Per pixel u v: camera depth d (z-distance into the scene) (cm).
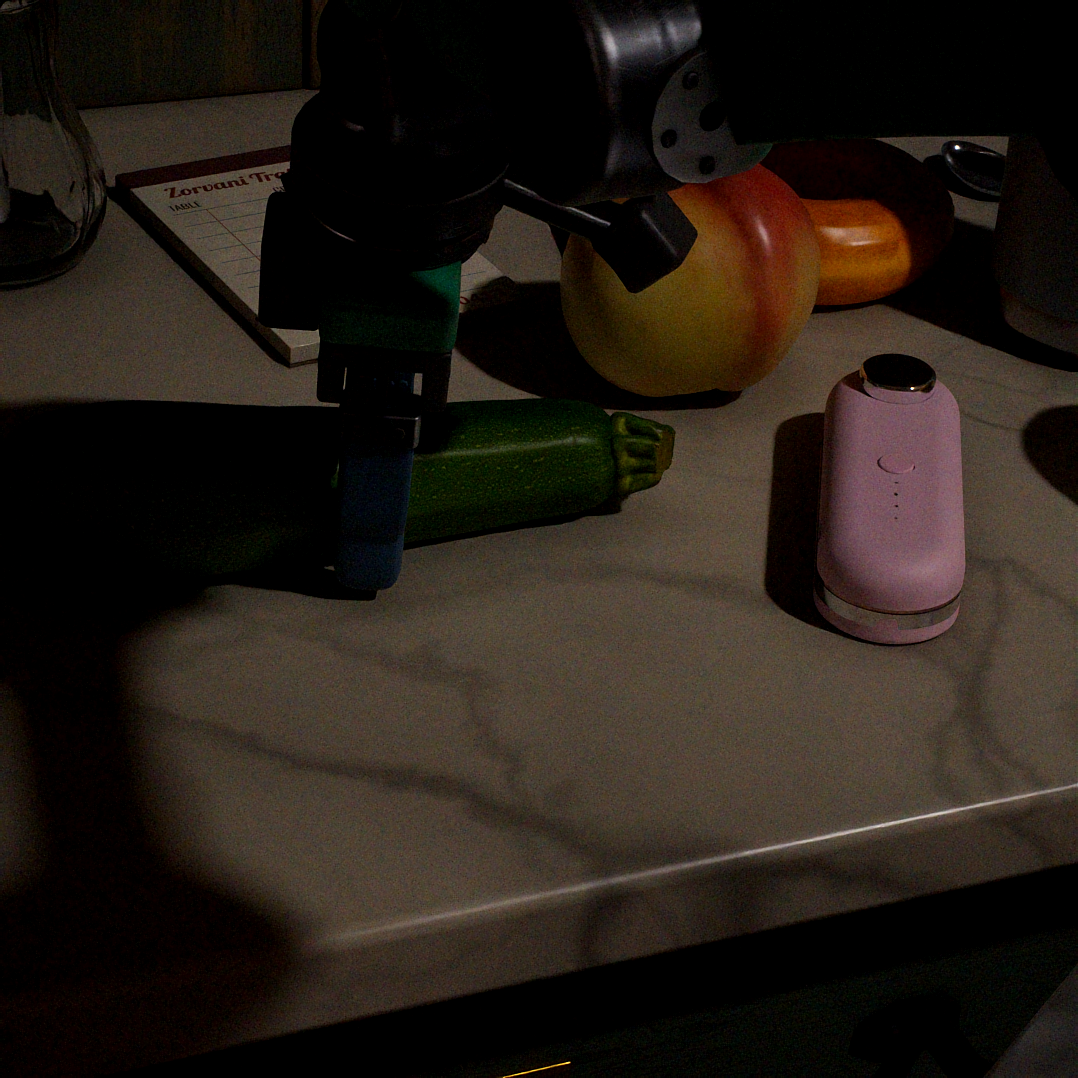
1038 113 38.4
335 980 61.9
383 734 68.3
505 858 64.2
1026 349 89.4
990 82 46.9
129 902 62.0
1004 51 46.3
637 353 81.9
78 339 86.4
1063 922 75.2
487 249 94.0
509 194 67.0
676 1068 72.4
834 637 73.4
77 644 71.1
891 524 73.7
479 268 90.9
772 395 85.6
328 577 74.7
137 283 90.2
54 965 59.9
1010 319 88.7
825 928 71.7
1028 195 86.4
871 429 78.3
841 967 72.7
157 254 92.2
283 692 69.7
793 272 81.5
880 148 94.4
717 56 53.1
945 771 68.2
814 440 83.1
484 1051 69.3
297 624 72.5
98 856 63.4
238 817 65.0
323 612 73.1
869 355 88.4
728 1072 73.3
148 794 65.6
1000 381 87.2
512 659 71.6
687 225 67.8
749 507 79.3
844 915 71.7
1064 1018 60.2
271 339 86.3
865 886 66.9
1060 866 69.4
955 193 100.5
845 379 81.3
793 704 70.5
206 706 69.0
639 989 70.2
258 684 70.0
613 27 52.7
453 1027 68.4
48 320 87.5
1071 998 60.8
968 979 75.0
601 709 69.8
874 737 69.3
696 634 73.1
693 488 80.1
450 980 63.3
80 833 64.1
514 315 89.2
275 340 86.1
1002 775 68.2
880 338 89.5
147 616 72.5
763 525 78.4
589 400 84.6
